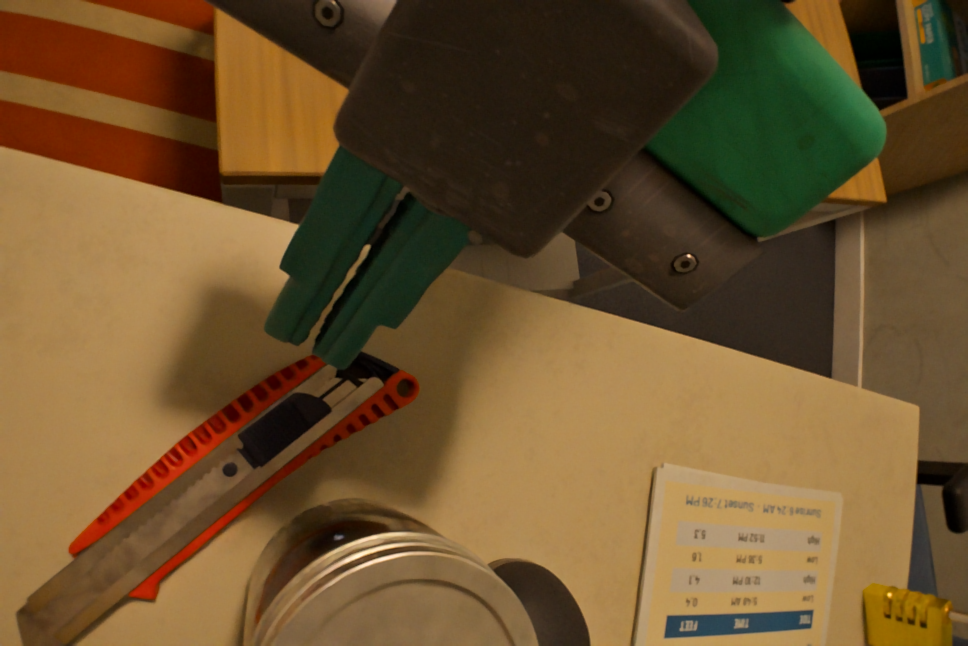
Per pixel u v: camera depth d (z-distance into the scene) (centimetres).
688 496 27.7
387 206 11.3
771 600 29.6
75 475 17.5
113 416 18.2
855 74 50.8
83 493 17.5
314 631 11.7
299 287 13.1
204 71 88.6
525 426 24.8
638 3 5.1
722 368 30.2
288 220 77.7
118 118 82.3
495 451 24.0
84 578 16.4
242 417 19.0
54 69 78.5
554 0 5.2
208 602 18.8
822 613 31.3
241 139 26.7
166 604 18.2
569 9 5.2
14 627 16.0
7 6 75.3
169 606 18.3
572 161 6.4
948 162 120.7
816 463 32.8
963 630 102.9
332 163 10.6
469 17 5.4
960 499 53.5
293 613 11.6
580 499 25.6
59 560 17.0
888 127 114.2
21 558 16.4
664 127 8.1
